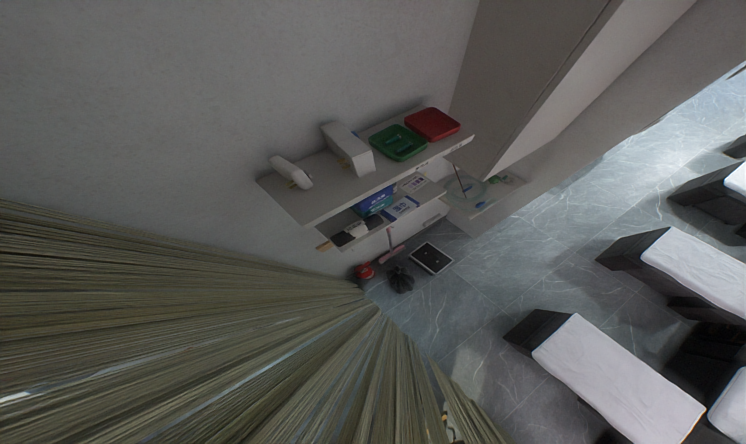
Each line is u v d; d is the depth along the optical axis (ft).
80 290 0.768
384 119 1.548
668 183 7.301
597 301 5.740
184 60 0.743
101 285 0.698
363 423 1.102
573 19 1.000
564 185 7.308
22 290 0.649
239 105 0.953
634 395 3.823
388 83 1.305
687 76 1.638
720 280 4.643
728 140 8.088
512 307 5.698
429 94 1.596
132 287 0.769
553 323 4.518
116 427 0.462
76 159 0.799
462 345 5.339
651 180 7.359
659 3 1.080
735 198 6.051
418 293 5.871
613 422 3.709
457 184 3.413
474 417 3.184
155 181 1.021
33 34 0.554
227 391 4.992
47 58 0.593
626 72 1.837
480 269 6.131
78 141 0.763
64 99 0.668
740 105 8.887
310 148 1.386
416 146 1.442
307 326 1.554
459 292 5.871
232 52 0.795
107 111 0.741
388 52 1.139
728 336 4.787
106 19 0.594
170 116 0.849
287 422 0.798
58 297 0.576
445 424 4.707
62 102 0.671
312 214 1.243
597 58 1.227
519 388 4.963
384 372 1.936
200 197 1.230
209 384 0.682
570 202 7.026
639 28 1.206
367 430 1.105
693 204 6.821
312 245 2.723
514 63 1.295
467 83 1.598
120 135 0.813
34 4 0.523
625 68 1.751
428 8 1.065
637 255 5.071
